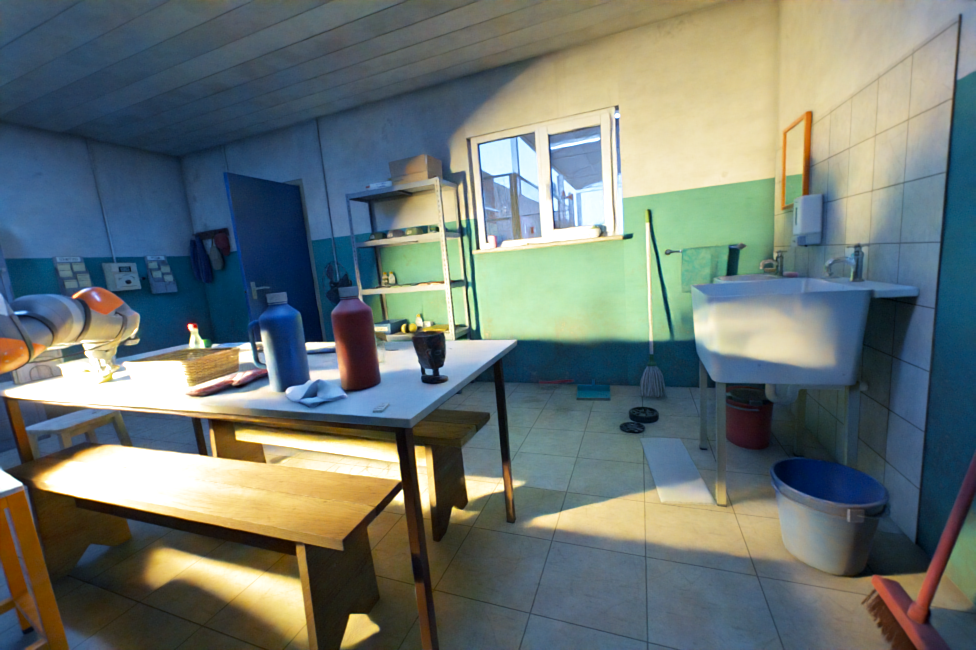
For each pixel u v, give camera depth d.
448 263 3.200
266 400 1.059
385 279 3.752
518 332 3.425
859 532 1.183
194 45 2.484
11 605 1.268
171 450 2.698
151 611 1.346
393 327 3.554
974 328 1.083
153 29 2.299
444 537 1.583
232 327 4.689
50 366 1.659
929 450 1.268
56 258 3.536
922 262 1.264
